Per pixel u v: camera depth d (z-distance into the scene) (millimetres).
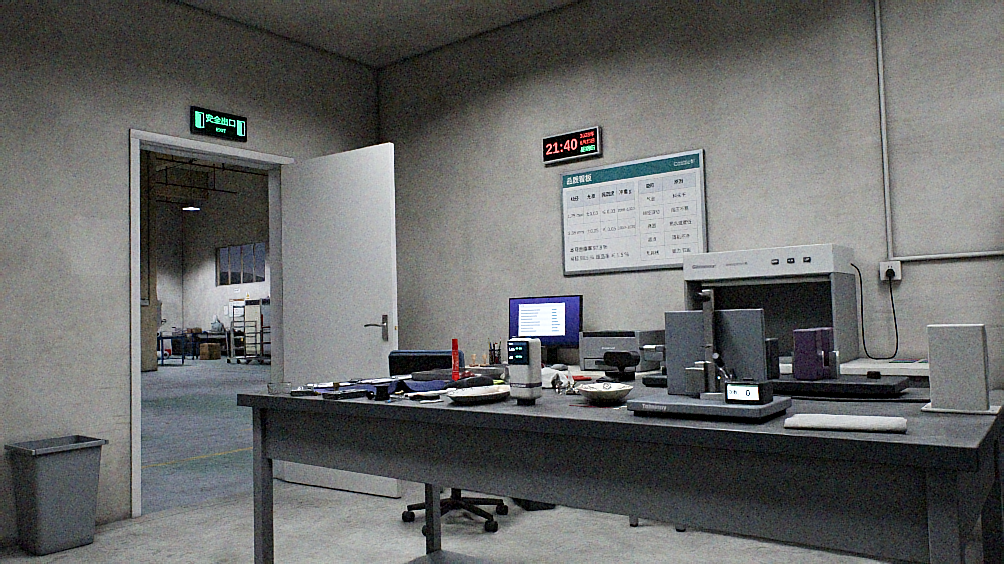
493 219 4950
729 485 1267
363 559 3221
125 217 4101
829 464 1168
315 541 3506
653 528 3559
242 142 4712
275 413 2068
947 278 3326
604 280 4416
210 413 8705
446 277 5202
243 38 4758
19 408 3642
